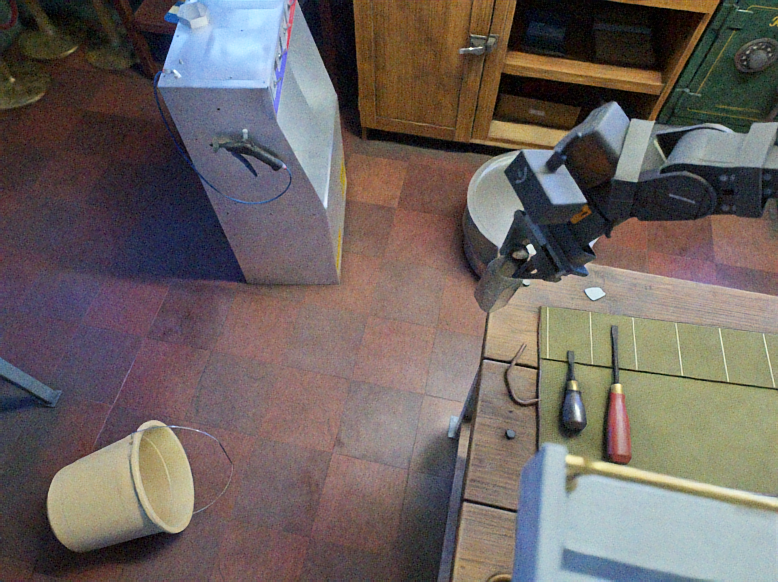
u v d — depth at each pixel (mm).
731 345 791
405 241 1952
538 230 610
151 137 2199
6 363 1443
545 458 294
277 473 1554
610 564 309
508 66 1778
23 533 1474
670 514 322
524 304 832
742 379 766
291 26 1373
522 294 841
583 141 536
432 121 2020
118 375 1698
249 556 1449
